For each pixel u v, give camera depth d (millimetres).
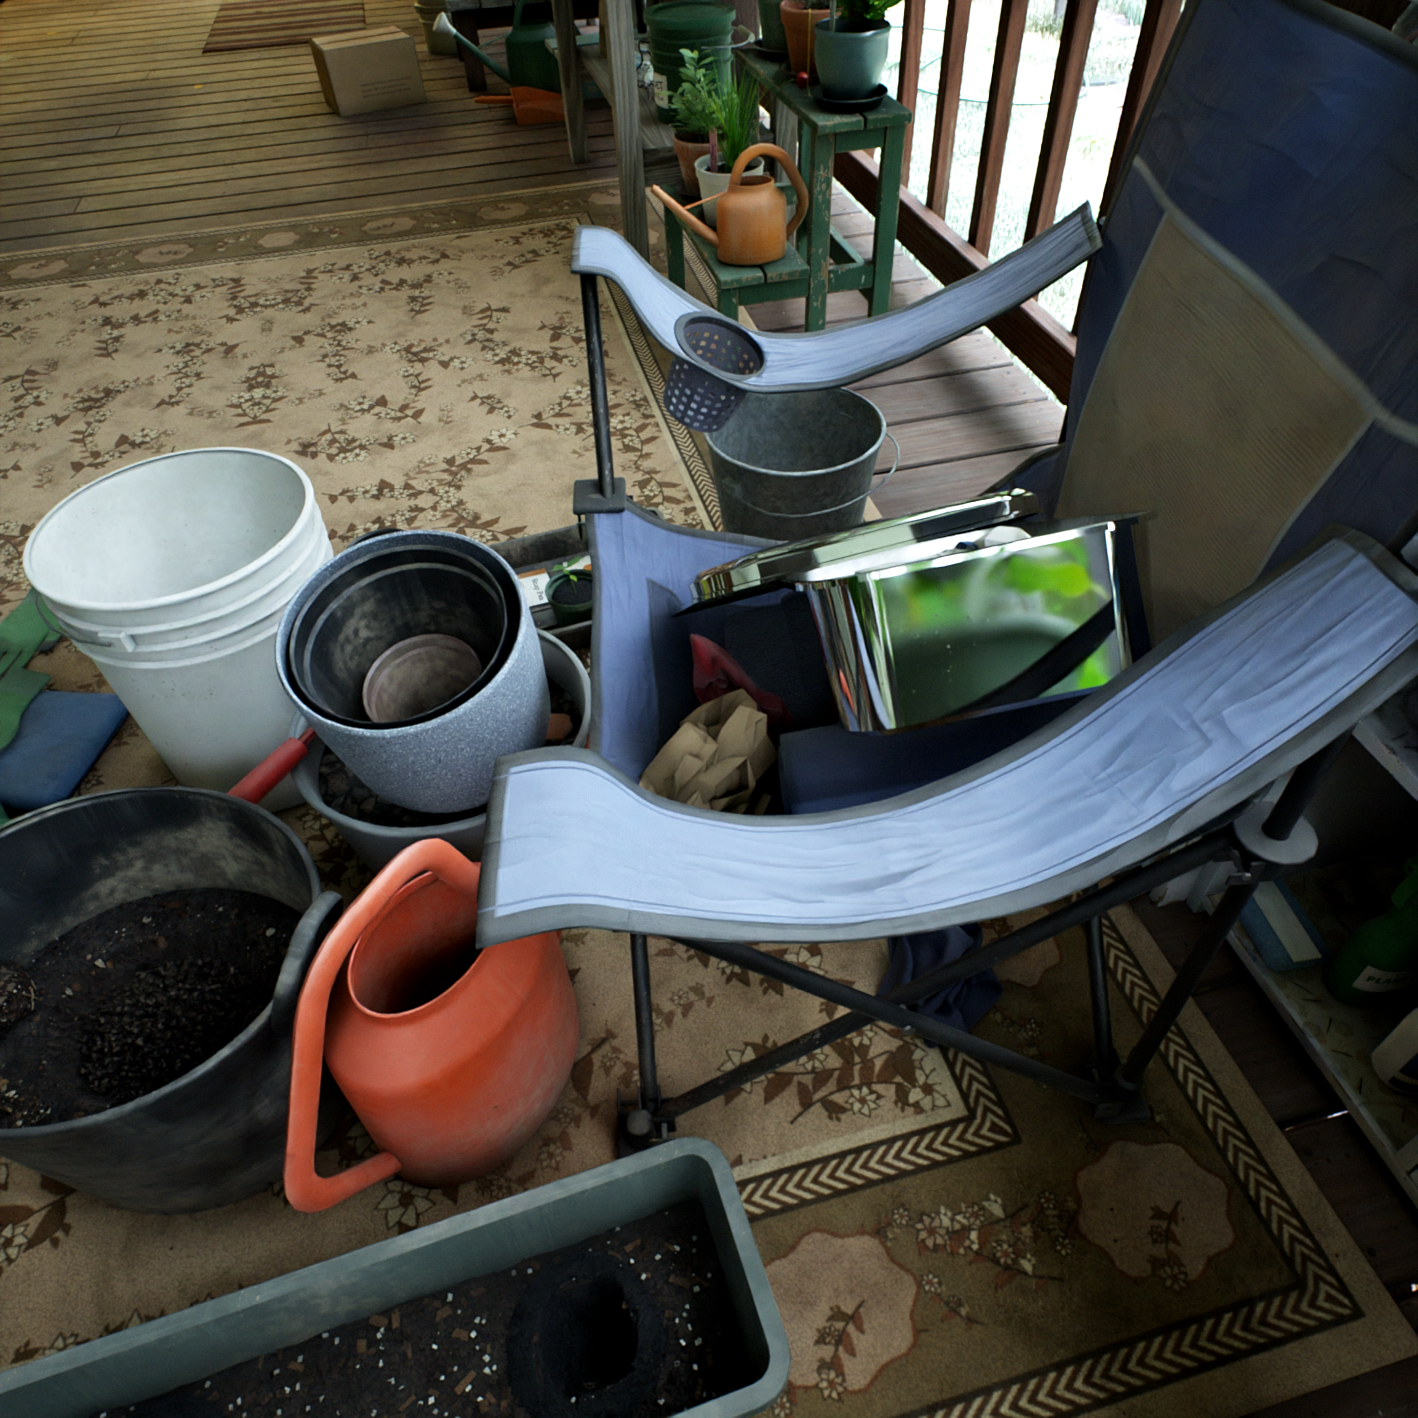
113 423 1954
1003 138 1858
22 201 2894
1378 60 610
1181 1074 980
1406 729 821
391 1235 903
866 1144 943
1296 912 1043
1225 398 671
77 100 3633
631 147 2137
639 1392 739
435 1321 778
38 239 2678
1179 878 1085
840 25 1669
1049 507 938
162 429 1931
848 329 970
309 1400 747
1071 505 858
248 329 2228
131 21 4534
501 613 929
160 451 1873
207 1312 729
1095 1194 906
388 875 750
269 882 986
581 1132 961
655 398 1948
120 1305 871
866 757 692
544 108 3340
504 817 452
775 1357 697
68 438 1920
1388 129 606
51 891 960
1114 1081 932
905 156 2254
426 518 1689
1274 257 658
